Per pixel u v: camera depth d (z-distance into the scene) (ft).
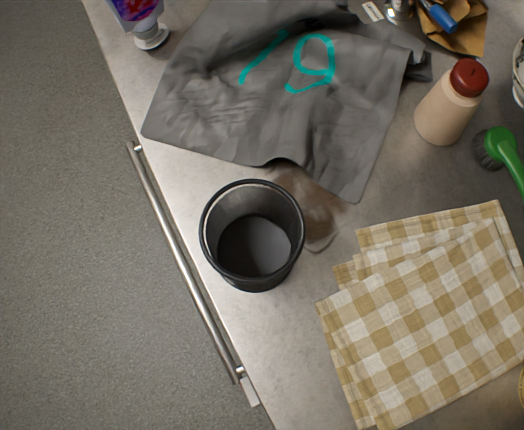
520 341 1.452
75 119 5.021
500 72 1.782
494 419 1.433
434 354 1.468
